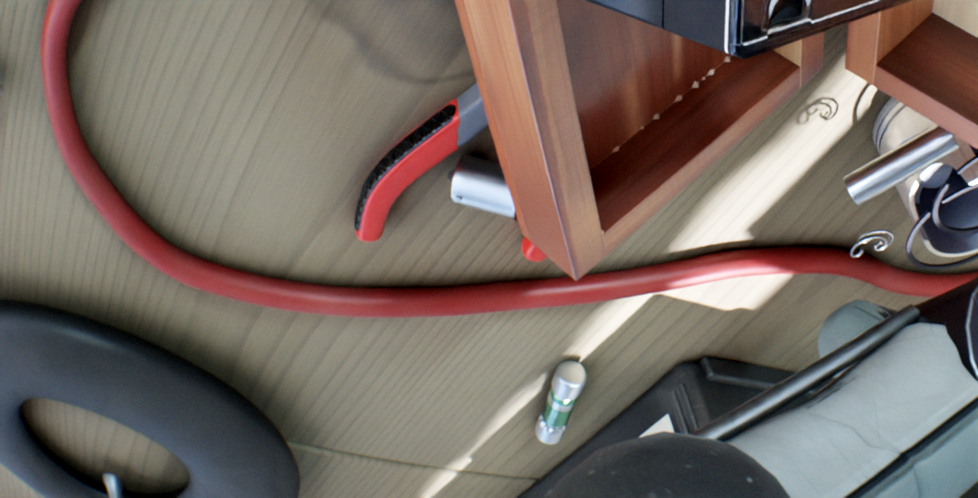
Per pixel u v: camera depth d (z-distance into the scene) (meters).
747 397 0.456
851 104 0.364
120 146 0.266
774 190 0.384
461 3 0.212
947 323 0.094
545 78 0.214
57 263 0.286
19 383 0.276
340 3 0.264
